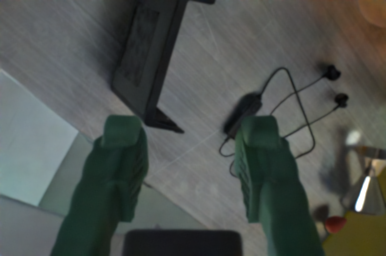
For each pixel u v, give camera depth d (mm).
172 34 435
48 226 729
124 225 1716
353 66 637
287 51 588
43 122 1462
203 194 612
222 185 619
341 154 683
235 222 649
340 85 639
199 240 153
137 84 465
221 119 585
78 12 477
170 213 1775
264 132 245
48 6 464
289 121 626
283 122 623
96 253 200
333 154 677
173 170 583
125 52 494
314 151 661
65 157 1543
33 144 1473
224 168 611
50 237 737
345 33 614
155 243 152
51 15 468
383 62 656
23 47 468
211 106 573
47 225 728
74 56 491
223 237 154
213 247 151
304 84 615
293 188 225
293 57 595
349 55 628
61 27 476
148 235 155
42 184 1528
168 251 150
